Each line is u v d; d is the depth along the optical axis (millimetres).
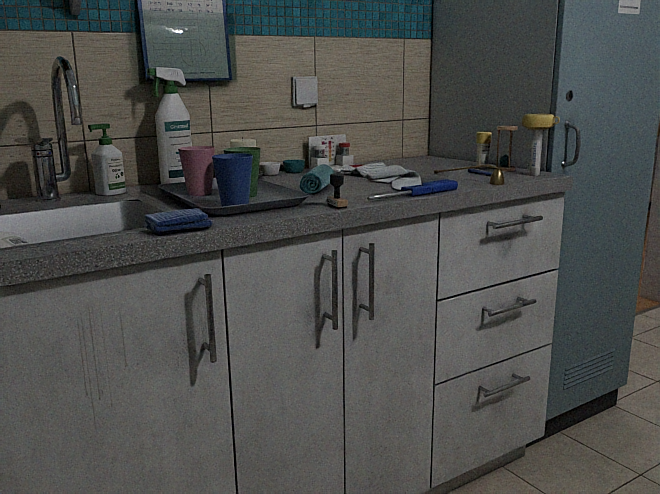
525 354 1748
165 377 1167
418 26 1999
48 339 1037
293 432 1360
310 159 1852
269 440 1329
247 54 1709
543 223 1668
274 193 1444
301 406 1356
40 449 1069
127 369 1123
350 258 1342
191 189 1438
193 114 1663
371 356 1436
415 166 1871
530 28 1714
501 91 1830
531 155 1663
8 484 1053
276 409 1322
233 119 1727
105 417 1120
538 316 1743
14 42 1406
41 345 1033
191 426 1219
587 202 1851
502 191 1525
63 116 1412
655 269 3223
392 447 1538
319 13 1800
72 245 1045
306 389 1354
